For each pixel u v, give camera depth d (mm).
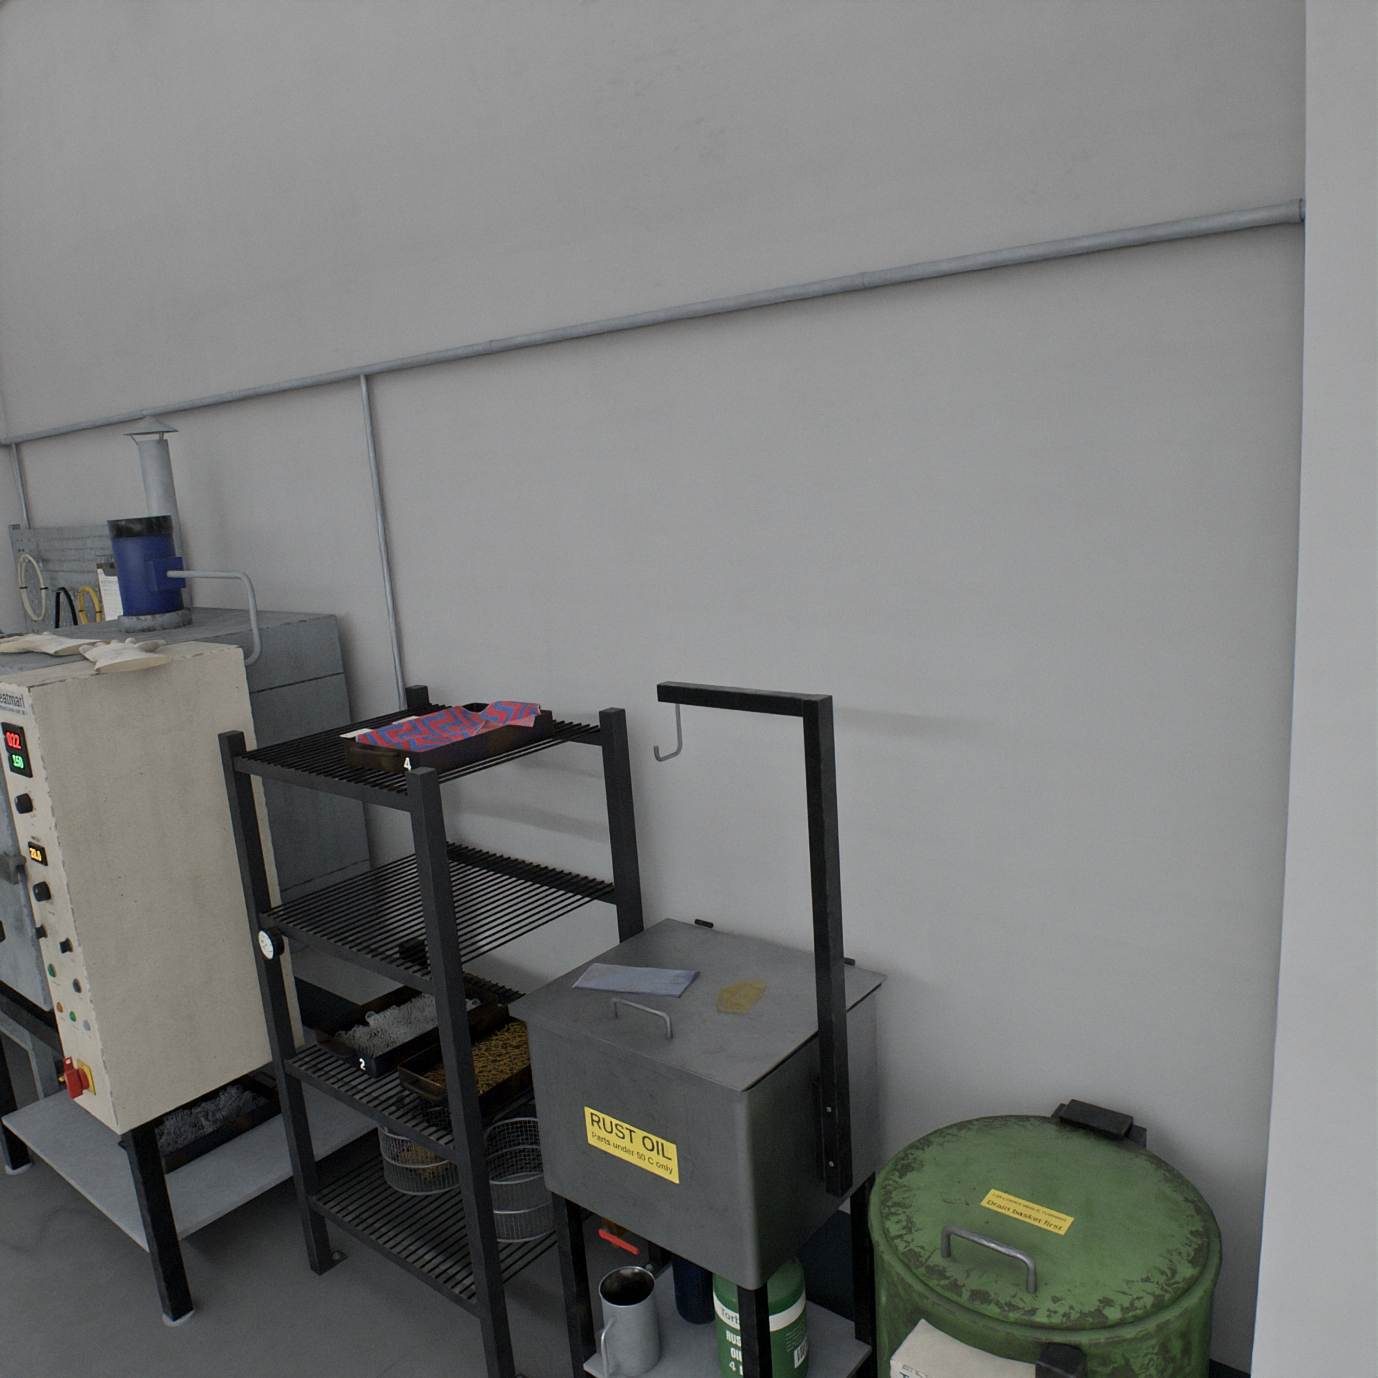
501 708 2320
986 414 1724
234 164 2852
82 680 2153
